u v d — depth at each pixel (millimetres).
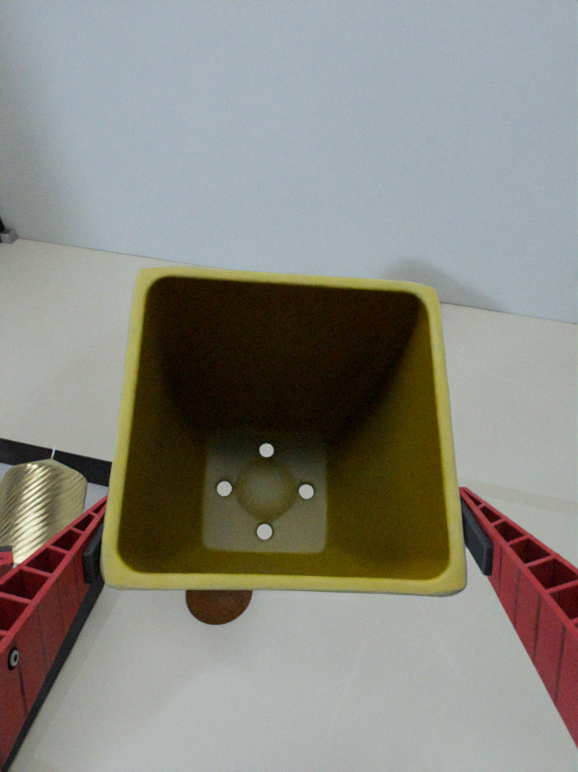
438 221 722
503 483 594
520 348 729
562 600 113
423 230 736
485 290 765
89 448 661
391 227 748
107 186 855
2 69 779
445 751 434
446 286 780
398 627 501
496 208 686
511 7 549
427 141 660
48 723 465
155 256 918
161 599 532
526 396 673
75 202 896
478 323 766
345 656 487
